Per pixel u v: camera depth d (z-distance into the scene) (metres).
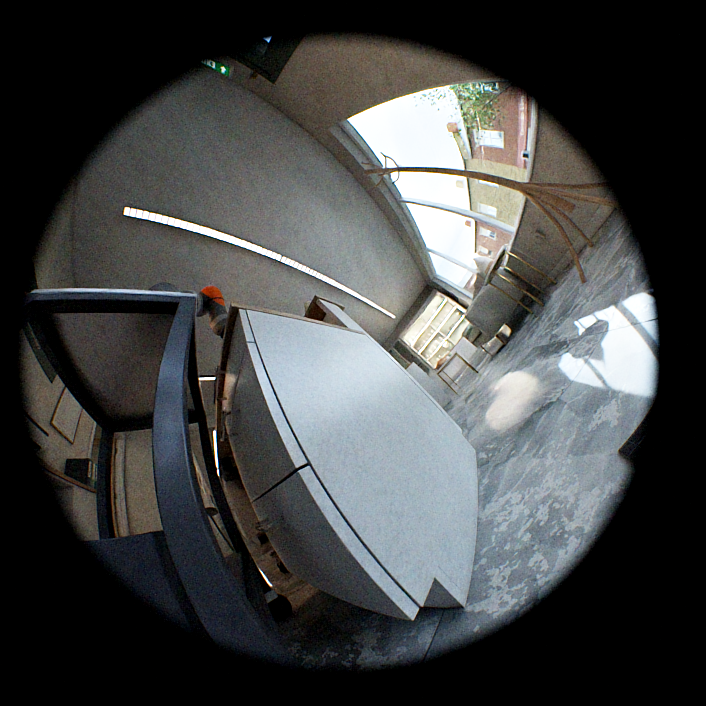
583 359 0.157
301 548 0.155
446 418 0.510
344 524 0.120
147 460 1.359
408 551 0.105
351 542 0.105
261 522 0.226
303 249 1.859
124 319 0.157
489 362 1.391
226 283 1.586
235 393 0.342
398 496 0.175
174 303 0.200
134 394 0.236
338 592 0.096
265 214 1.308
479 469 0.315
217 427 0.603
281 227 1.509
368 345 0.678
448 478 0.247
